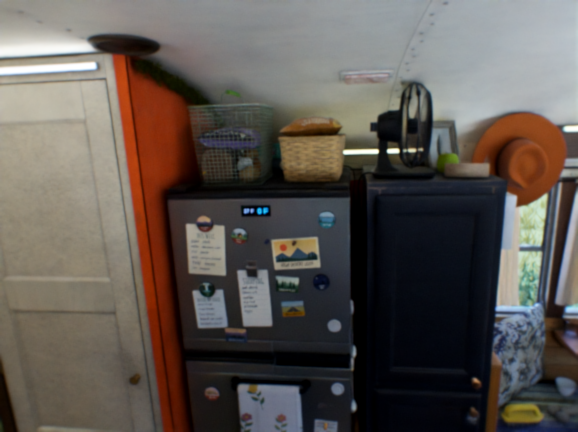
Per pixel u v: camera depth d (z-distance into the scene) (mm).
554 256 1808
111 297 1221
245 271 1228
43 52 1031
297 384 1298
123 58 1035
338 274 1194
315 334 1251
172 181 1294
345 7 762
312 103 1576
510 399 1721
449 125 1616
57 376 1330
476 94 1480
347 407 1300
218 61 1149
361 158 1810
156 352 1239
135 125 1073
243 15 792
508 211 1253
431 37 979
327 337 1249
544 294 1877
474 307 1302
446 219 1253
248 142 1268
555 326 1886
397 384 1426
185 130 1397
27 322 1292
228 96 1513
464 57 1148
